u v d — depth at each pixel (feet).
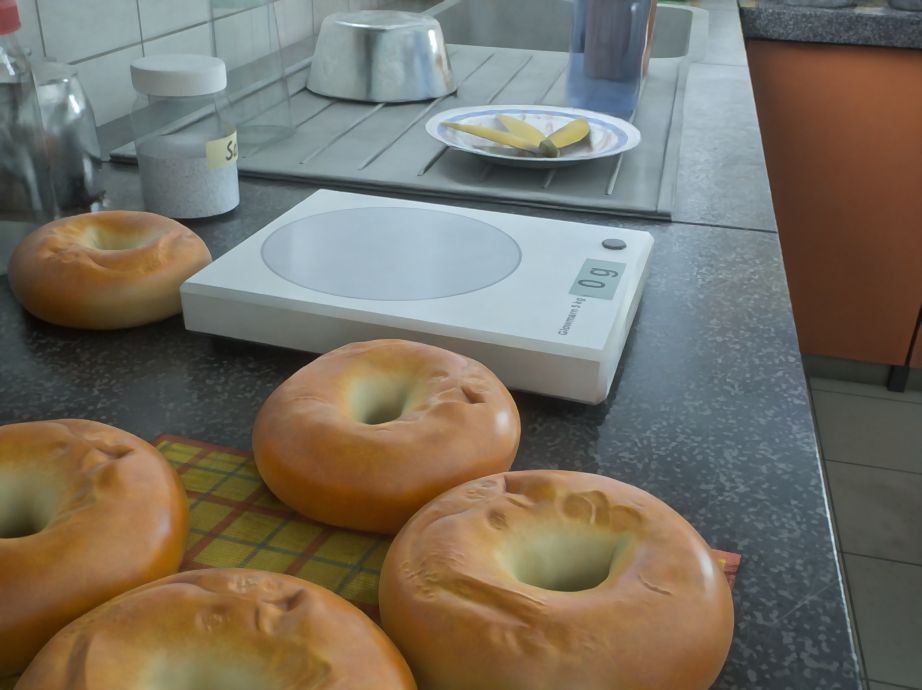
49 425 1.158
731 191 2.479
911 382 7.228
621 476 1.314
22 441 1.126
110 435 1.145
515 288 1.592
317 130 2.870
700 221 2.264
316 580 1.104
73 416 1.410
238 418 1.418
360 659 0.841
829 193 6.626
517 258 1.712
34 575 0.936
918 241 6.631
